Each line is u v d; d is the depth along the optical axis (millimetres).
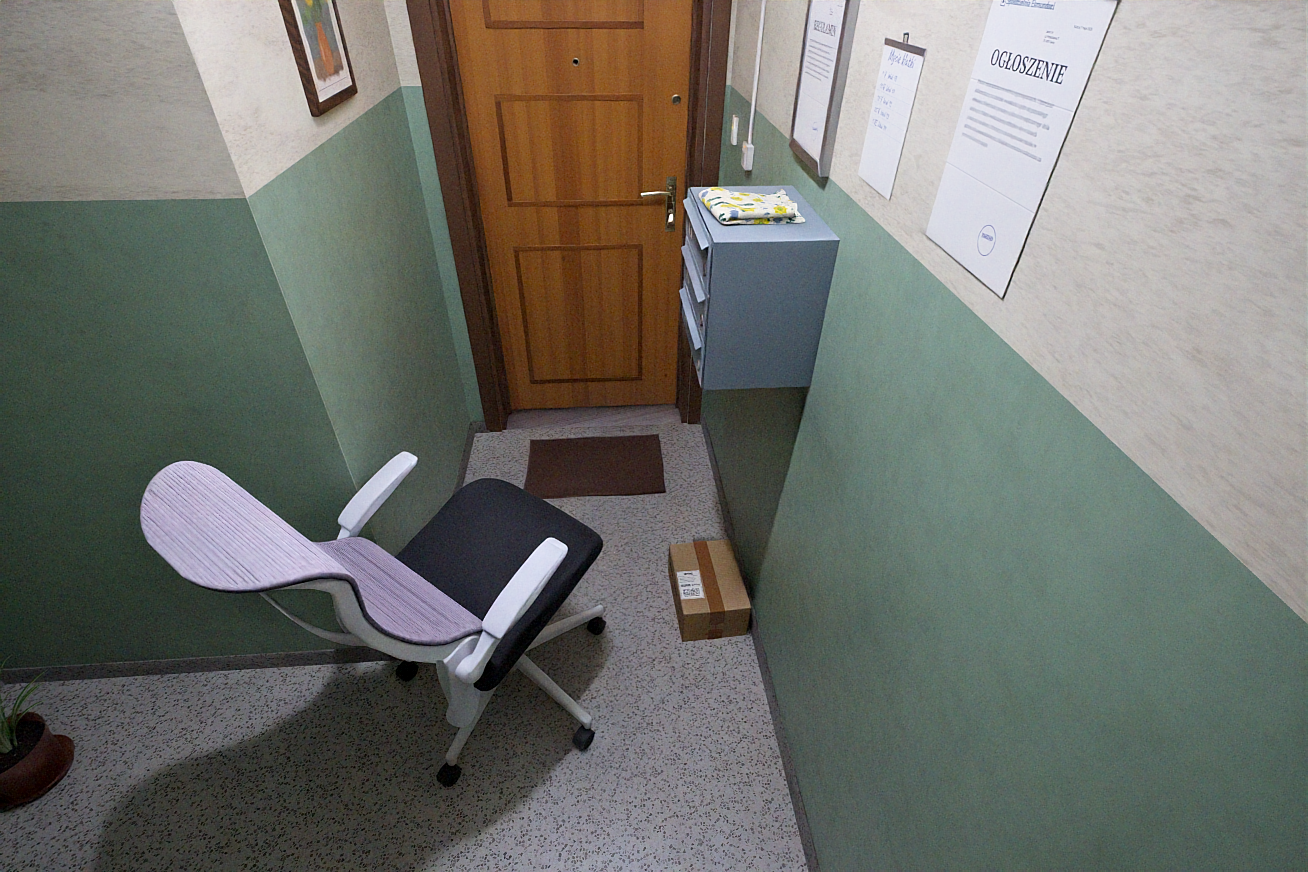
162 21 966
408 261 2074
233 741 1794
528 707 1882
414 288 2129
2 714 1646
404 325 2005
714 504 2579
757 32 1769
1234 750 480
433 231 2370
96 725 1828
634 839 1604
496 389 2825
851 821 1287
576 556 1580
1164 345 526
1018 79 690
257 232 1170
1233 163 463
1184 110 500
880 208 1044
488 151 2351
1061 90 627
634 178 2451
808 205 1389
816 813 1517
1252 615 463
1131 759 577
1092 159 595
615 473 2719
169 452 1461
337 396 1482
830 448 1323
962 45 795
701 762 1758
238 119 1115
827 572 1371
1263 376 448
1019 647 731
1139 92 540
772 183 1679
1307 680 427
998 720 776
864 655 1186
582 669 1982
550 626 1954
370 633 1058
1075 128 614
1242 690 472
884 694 1104
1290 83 423
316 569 933
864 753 1205
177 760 1751
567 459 2791
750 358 1376
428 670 1976
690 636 2049
